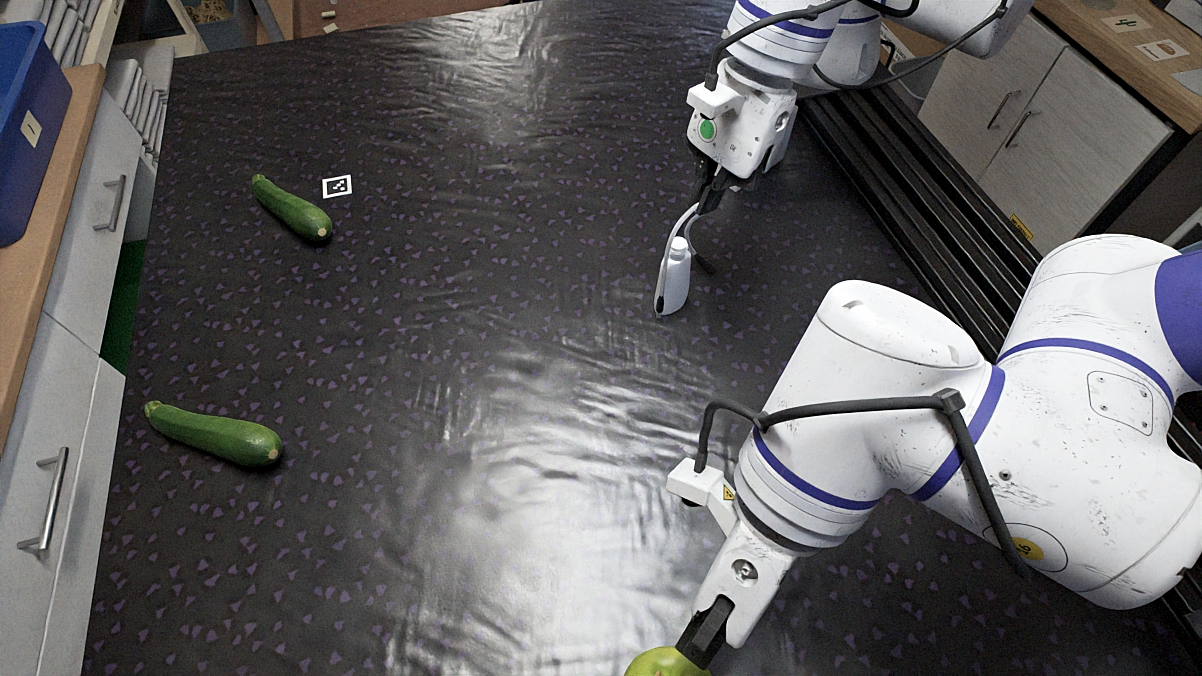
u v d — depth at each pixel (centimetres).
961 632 67.5
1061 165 144.2
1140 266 41.3
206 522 74.4
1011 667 65.6
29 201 95.4
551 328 89.7
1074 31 133.1
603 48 128.2
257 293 93.5
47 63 105.6
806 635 67.4
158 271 95.9
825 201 103.6
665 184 106.0
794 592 69.8
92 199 108.2
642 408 82.6
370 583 70.5
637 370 85.8
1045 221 151.7
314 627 68.0
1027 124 150.5
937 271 90.1
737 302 92.2
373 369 86.1
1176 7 130.3
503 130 114.0
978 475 35.5
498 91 120.4
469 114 116.6
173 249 98.4
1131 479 34.2
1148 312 38.6
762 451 44.2
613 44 129.0
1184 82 119.1
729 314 91.0
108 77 157.9
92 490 92.0
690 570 71.2
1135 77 123.3
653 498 75.8
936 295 90.9
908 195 102.0
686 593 69.8
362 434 80.7
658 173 107.5
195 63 125.9
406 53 127.5
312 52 127.9
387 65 125.3
